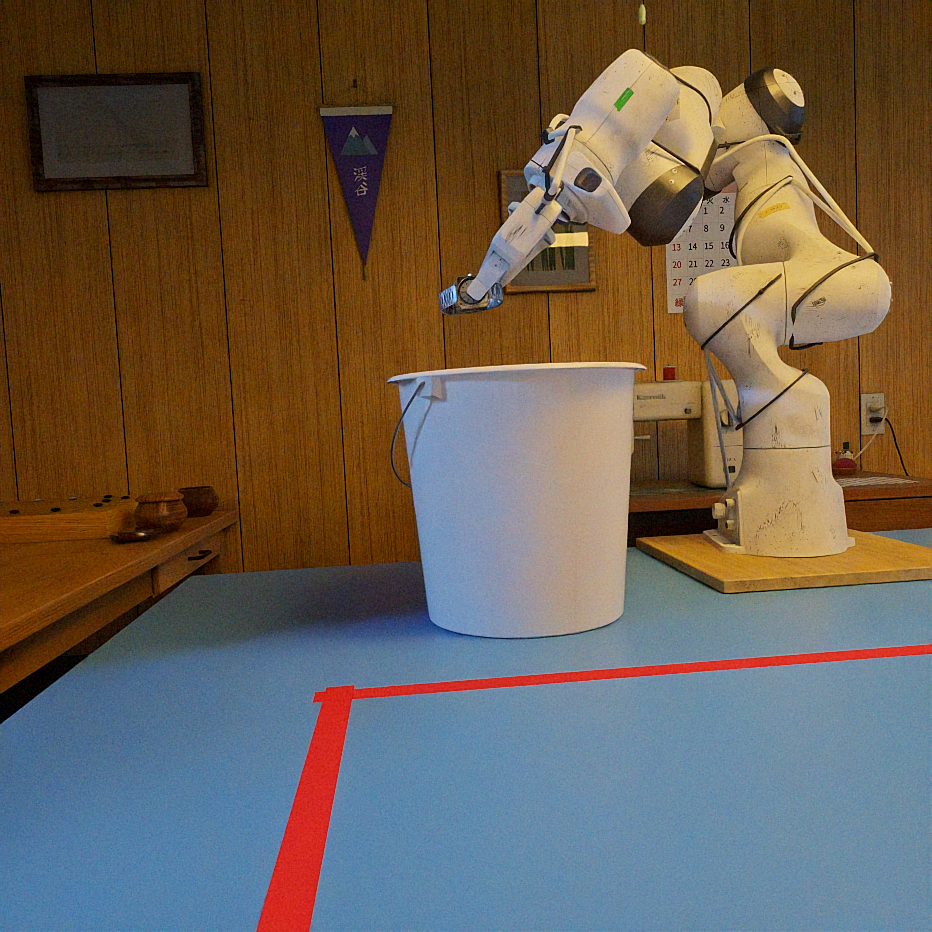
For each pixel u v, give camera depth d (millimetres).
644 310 2375
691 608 849
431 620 840
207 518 2139
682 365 2391
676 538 1201
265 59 2274
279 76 2279
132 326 2298
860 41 2362
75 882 388
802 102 1137
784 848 387
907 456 2445
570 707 583
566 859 386
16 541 1825
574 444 746
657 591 934
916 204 2400
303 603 961
